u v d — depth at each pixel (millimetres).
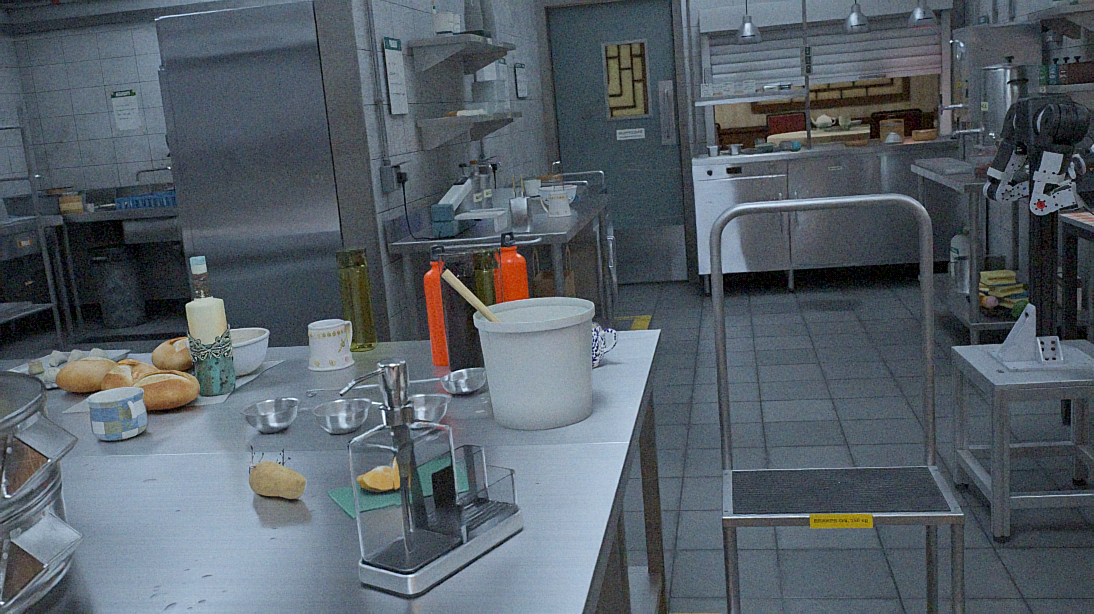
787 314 6108
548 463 1552
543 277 5277
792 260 6669
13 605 1165
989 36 5037
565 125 7406
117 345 6962
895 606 2621
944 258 6486
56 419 2058
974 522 3069
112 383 2109
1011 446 3278
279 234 3825
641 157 7359
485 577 1189
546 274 5271
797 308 6249
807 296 6580
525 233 3810
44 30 7840
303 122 3723
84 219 7352
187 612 1167
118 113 7922
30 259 7080
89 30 7830
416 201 4290
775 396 4501
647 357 2139
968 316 4638
